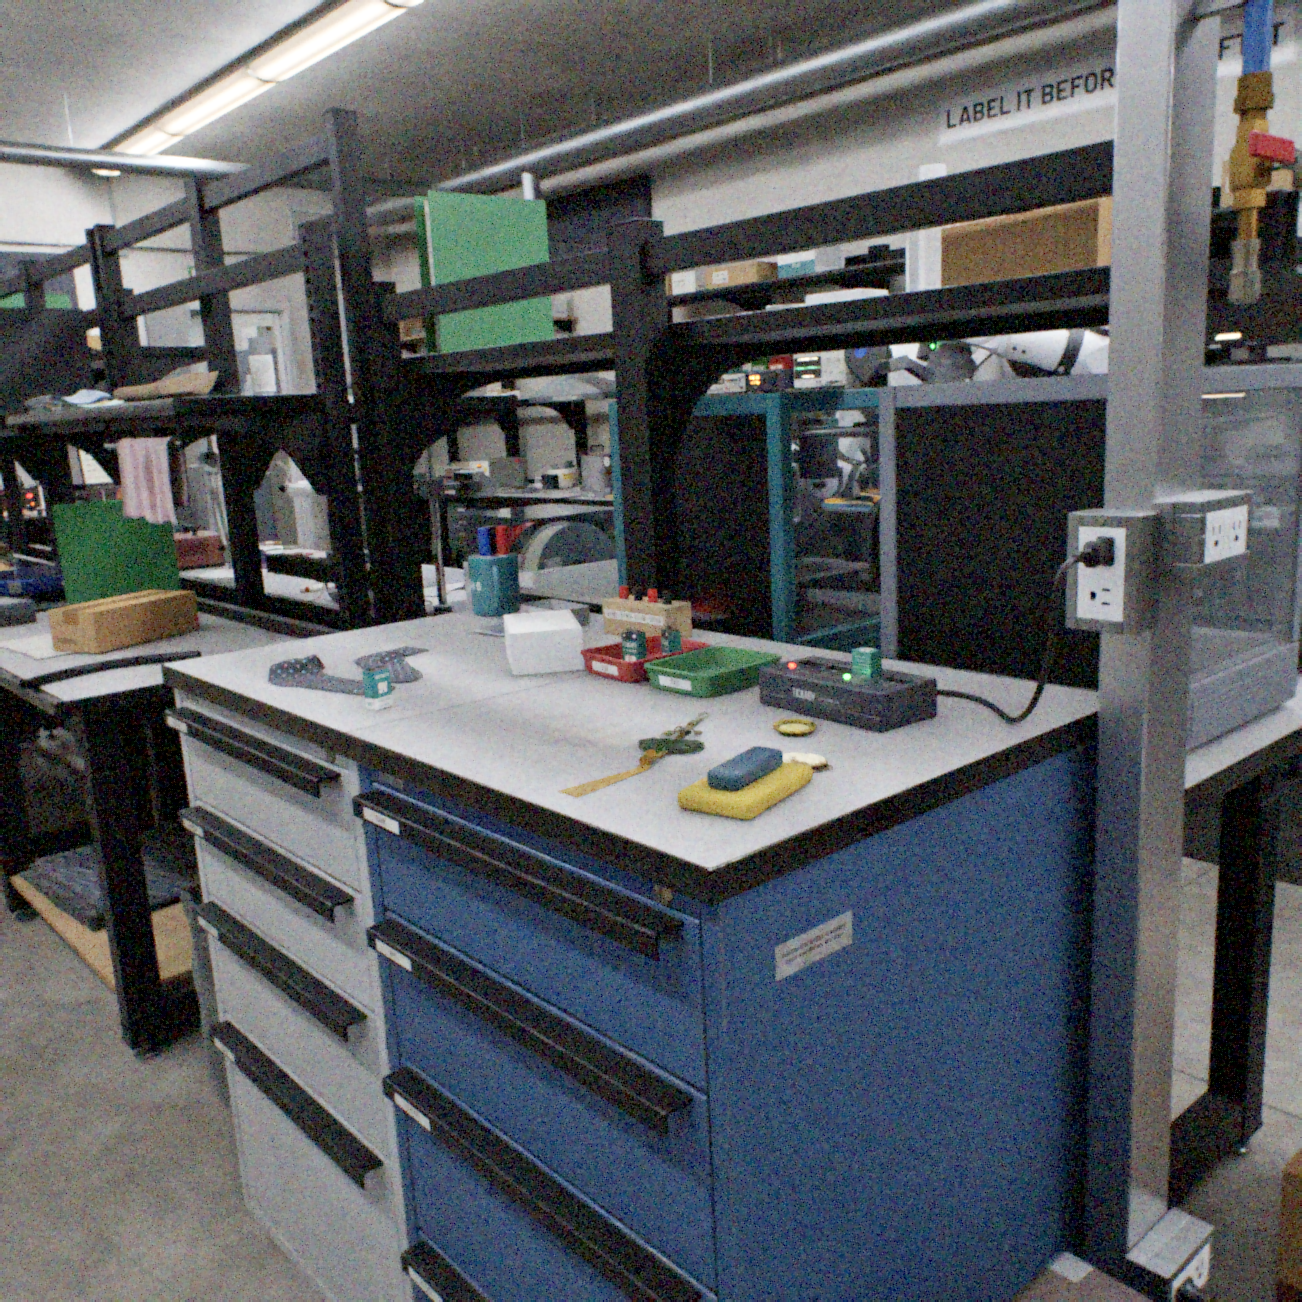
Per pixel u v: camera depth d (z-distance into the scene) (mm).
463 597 3019
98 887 2850
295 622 2575
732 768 932
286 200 8342
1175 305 1036
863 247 5638
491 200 2261
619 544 2042
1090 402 1355
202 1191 1937
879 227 1372
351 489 2383
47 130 6447
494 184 6663
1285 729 1536
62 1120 2160
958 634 1547
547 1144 1074
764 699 1245
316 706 1343
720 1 4925
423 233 2239
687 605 1614
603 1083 929
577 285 1805
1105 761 1135
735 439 1793
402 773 1138
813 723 1136
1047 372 2319
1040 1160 1198
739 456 1793
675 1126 917
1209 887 2894
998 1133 1134
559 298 7288
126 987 2302
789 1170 921
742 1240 892
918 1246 1061
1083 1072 1238
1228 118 4325
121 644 2536
